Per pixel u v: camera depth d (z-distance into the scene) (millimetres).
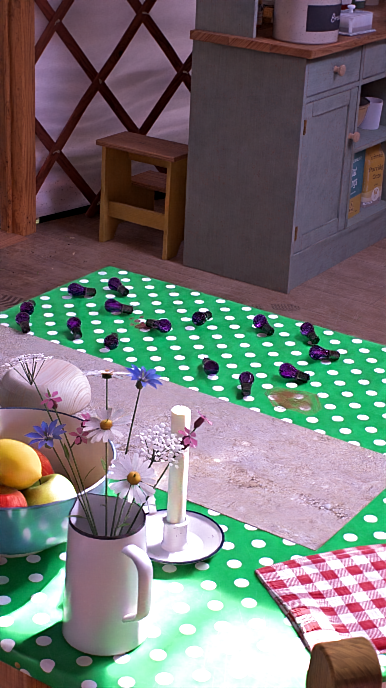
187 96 5195
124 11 4873
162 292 2290
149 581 1260
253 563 1492
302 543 1535
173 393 1903
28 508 1377
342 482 1677
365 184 4829
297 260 4386
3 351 2017
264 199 4292
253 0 4083
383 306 4301
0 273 4428
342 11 4311
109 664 1307
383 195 4964
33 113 4659
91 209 5037
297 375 1956
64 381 1821
